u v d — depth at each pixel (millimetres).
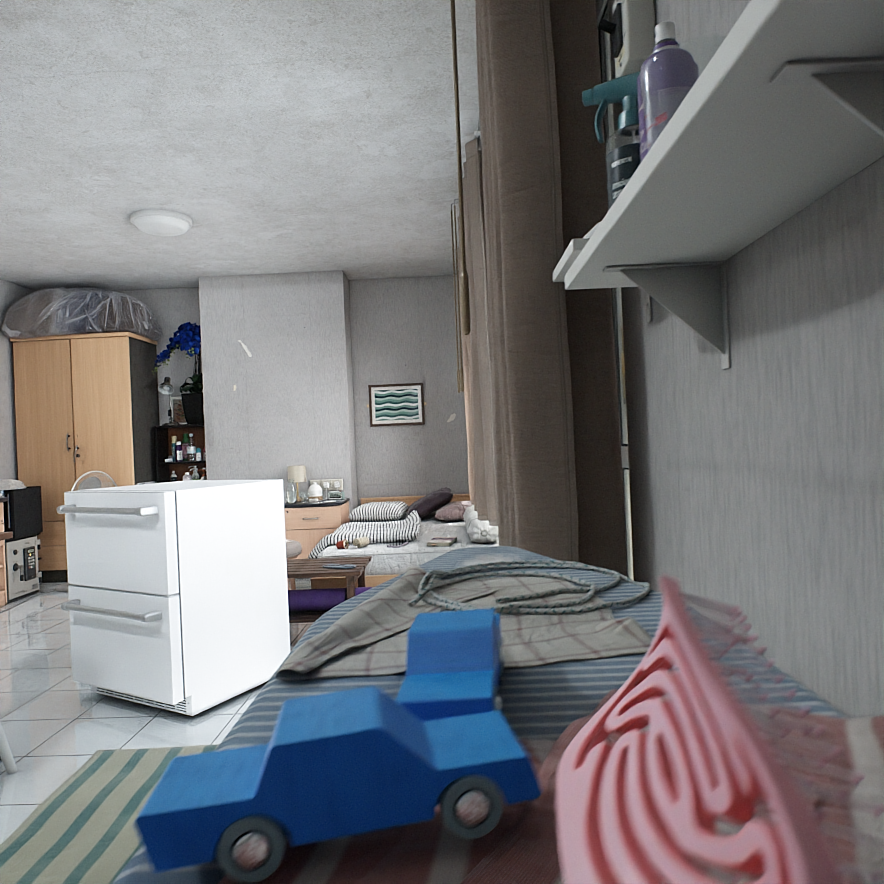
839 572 512
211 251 4668
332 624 525
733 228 584
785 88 344
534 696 393
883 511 455
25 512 4661
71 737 2314
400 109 2783
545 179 1011
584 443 1045
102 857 1607
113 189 3492
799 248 550
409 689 340
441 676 353
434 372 5642
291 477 5160
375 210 3987
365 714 250
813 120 382
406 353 5646
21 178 3298
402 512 4971
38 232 4107
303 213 3985
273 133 2948
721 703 143
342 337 5331
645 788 183
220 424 5347
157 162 3190
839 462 506
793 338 566
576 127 1050
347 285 5567
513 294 1021
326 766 233
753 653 453
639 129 649
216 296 5349
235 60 2377
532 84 1017
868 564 475
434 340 5642
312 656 461
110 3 2041
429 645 370
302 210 3933
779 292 587
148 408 5467
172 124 2824
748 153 425
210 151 3098
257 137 2979
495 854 240
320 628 558
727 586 729
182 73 2443
